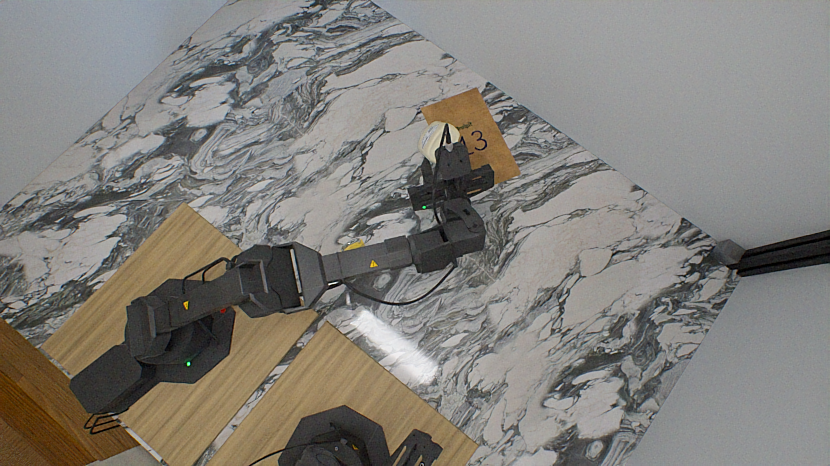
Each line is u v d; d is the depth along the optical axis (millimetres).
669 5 574
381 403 813
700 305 875
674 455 711
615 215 915
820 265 720
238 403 808
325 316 858
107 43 854
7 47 731
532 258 891
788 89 563
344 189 918
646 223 912
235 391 813
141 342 695
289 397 812
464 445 798
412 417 808
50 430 1578
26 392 1612
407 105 965
